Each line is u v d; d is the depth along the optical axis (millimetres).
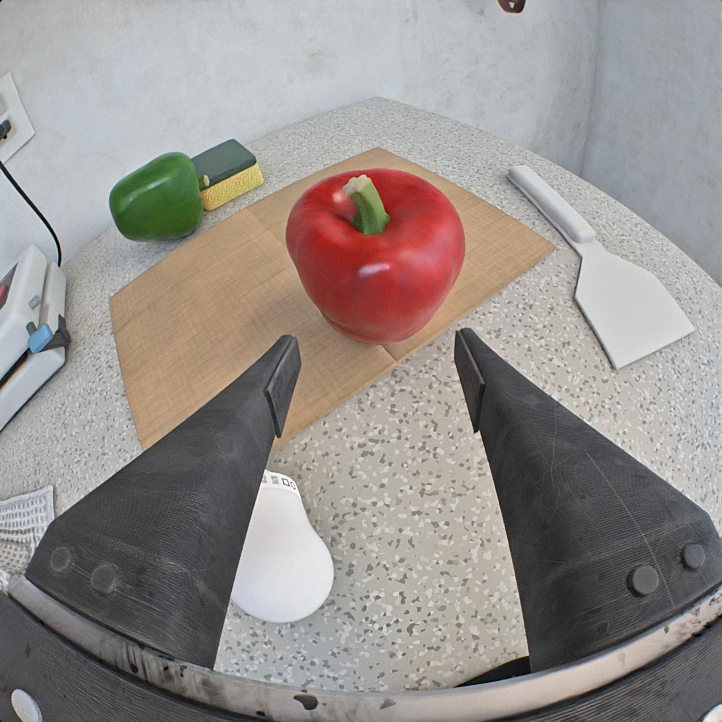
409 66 438
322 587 111
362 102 427
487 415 67
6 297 185
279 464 173
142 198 225
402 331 157
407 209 143
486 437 68
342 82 411
